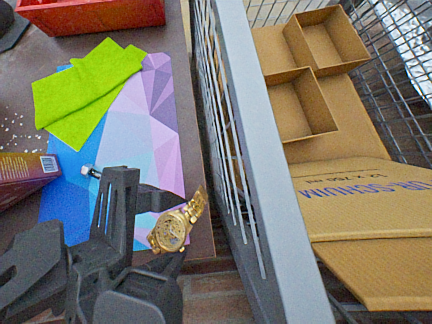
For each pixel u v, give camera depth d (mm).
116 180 214
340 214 352
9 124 490
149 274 148
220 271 416
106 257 183
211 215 806
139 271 150
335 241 302
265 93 203
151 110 478
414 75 746
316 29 892
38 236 173
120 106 486
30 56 553
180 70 511
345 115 765
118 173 214
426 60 673
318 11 808
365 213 349
